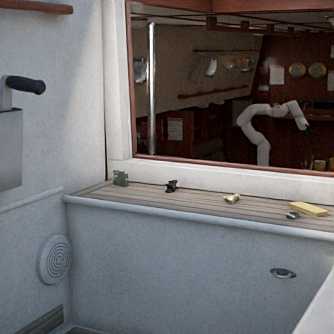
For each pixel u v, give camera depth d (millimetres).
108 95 1831
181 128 4489
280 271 1422
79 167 1748
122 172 1776
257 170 1724
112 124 1844
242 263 1469
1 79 1307
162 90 4319
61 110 1642
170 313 1604
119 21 1789
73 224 1708
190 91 4784
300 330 870
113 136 1851
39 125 1563
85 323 1760
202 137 5978
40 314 1648
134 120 1914
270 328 1467
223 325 1531
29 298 1597
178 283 1572
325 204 1568
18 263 1541
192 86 4790
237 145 6408
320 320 902
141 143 4689
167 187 1716
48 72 1575
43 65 1553
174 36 4228
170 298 1594
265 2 2327
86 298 1739
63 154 1671
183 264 1553
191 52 4572
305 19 3366
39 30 1525
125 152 1864
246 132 4615
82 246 1707
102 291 1704
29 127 1527
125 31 1823
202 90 5006
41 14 1526
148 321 1645
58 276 1678
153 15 2897
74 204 1691
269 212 1504
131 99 1890
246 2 2363
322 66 5767
